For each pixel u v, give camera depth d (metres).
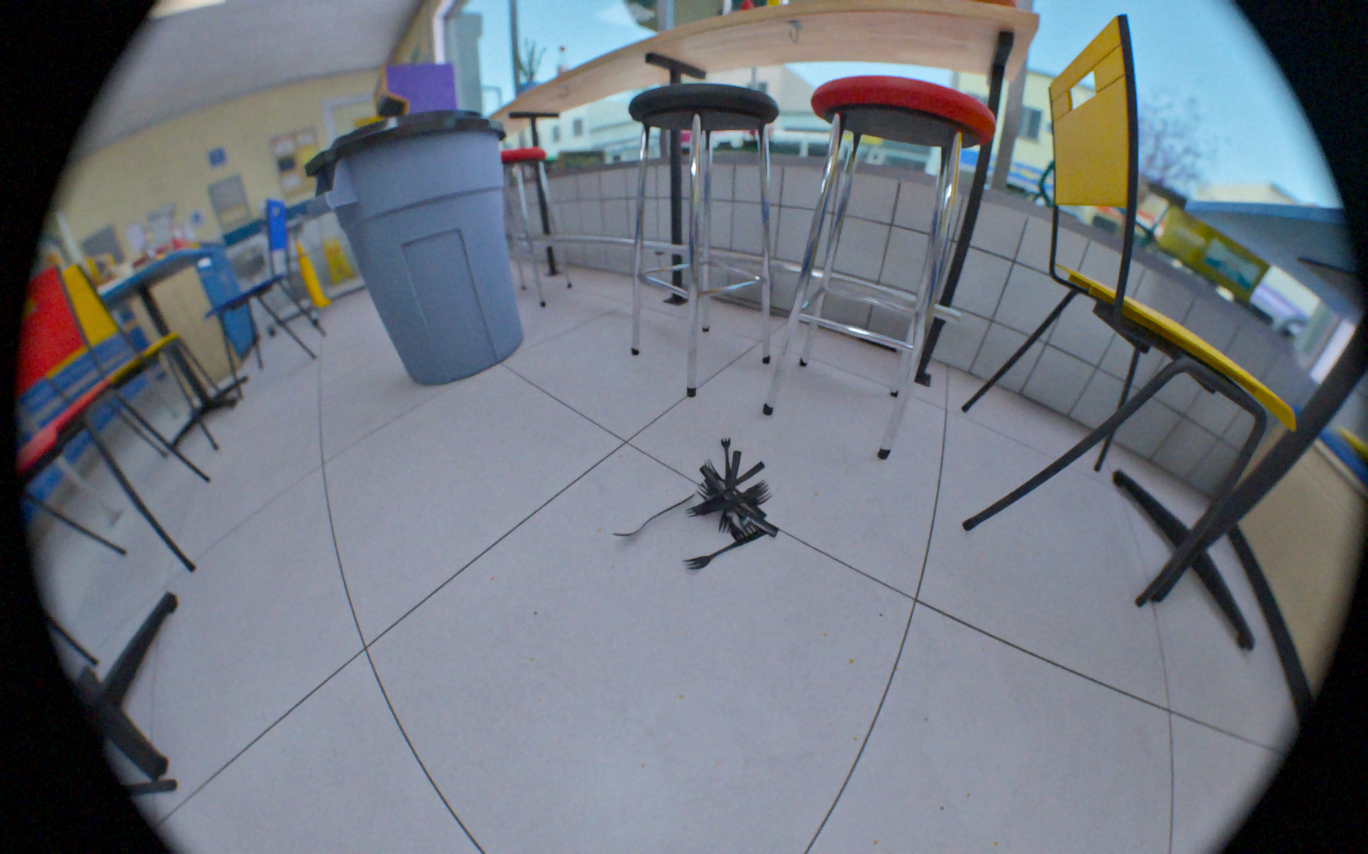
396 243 0.589
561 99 1.096
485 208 0.723
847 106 0.374
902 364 0.769
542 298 1.327
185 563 0.253
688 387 0.805
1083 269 0.573
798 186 0.999
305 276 1.531
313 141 1.957
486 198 0.714
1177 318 0.407
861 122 0.431
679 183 1.063
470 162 0.611
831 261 0.723
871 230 0.940
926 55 0.486
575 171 1.638
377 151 0.440
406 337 0.750
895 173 0.852
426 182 0.547
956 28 0.331
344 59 1.542
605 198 1.522
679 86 0.443
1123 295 0.234
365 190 0.478
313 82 1.546
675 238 1.187
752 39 0.603
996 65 0.368
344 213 0.502
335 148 0.381
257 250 1.854
